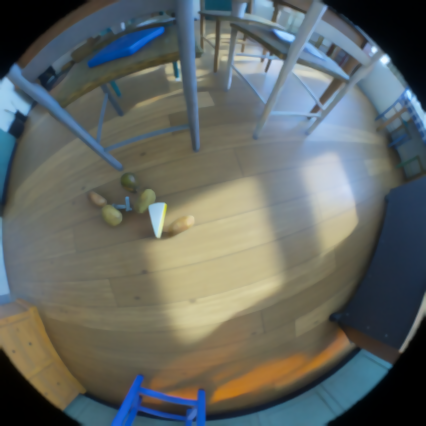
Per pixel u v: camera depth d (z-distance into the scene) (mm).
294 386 440
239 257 582
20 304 419
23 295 511
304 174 627
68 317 524
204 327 542
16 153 708
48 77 704
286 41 210
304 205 608
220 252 585
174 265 578
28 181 642
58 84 849
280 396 426
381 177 641
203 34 549
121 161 637
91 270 571
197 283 569
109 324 534
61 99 187
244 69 737
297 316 539
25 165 668
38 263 563
